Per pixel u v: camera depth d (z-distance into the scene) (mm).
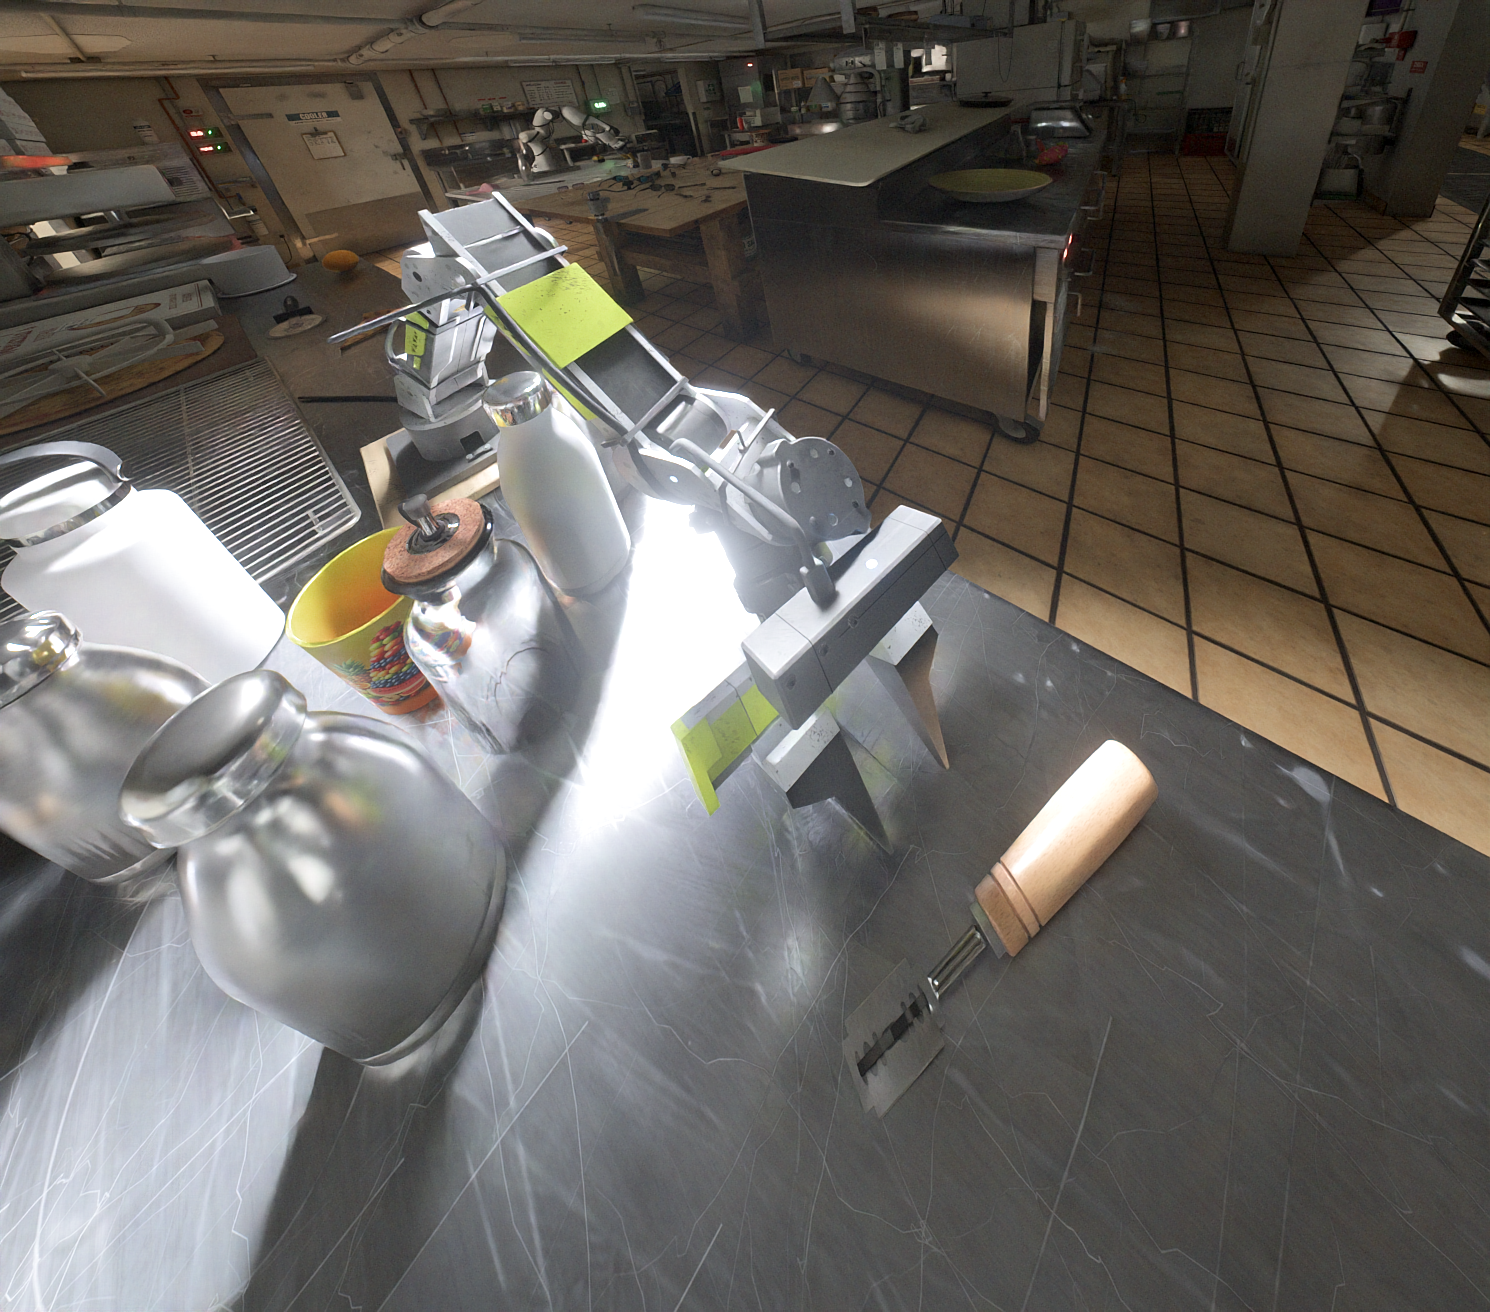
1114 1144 170
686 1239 163
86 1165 186
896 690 270
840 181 1114
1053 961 205
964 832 243
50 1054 210
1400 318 1705
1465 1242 151
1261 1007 191
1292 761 254
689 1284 157
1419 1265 149
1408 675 778
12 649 226
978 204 1310
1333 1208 157
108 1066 206
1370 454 1183
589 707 311
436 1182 176
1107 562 1002
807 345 1648
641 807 264
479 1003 211
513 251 340
